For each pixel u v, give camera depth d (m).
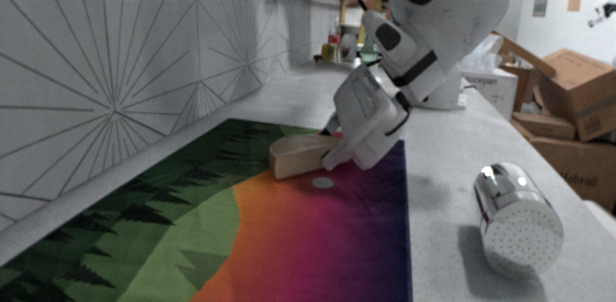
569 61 2.646
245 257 0.319
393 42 0.428
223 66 0.789
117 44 0.471
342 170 0.500
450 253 0.333
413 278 0.301
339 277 0.298
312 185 0.454
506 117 2.265
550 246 0.274
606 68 2.130
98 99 0.450
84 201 0.398
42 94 0.367
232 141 0.595
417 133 0.671
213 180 0.458
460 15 0.407
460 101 0.895
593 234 0.360
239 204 0.404
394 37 0.428
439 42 0.421
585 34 3.922
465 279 0.299
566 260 0.320
